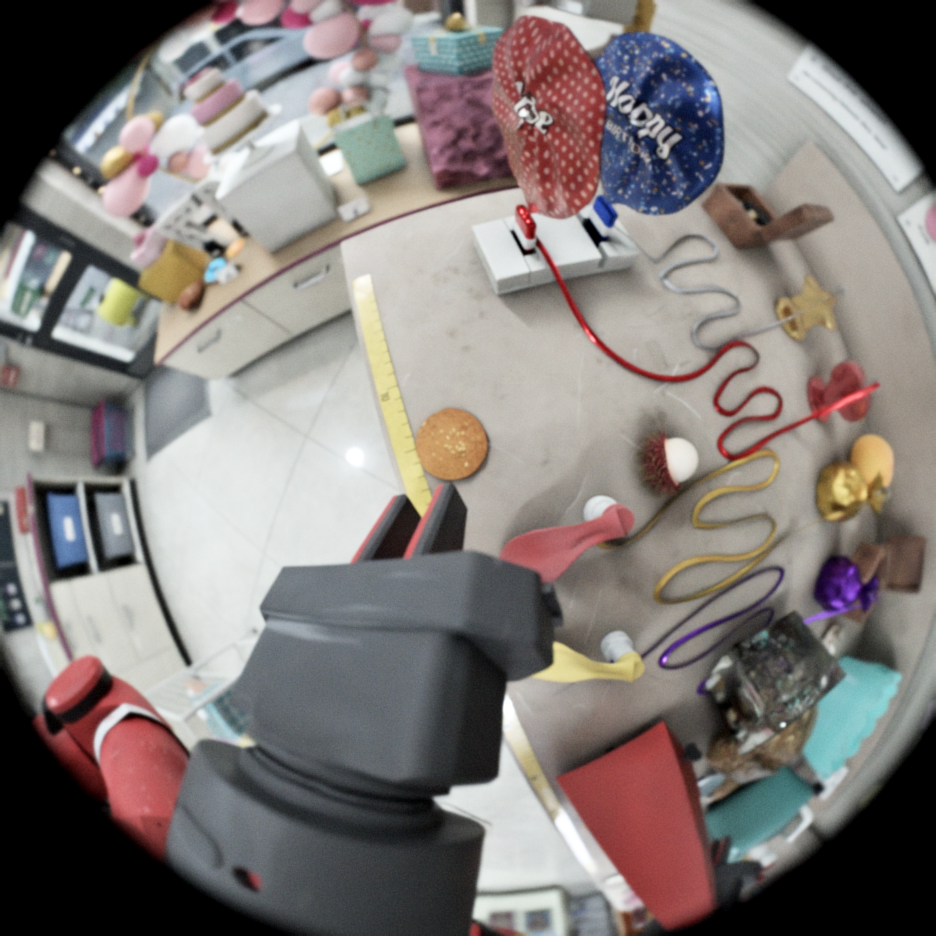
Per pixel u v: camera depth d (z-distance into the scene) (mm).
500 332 216
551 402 211
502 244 196
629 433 207
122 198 257
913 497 111
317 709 52
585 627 199
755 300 208
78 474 843
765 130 132
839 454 192
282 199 551
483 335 216
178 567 1150
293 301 899
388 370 217
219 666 1102
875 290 116
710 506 200
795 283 207
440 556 85
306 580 95
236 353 1004
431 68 338
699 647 192
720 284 211
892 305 98
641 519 203
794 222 125
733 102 136
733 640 189
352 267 226
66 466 739
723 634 191
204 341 823
